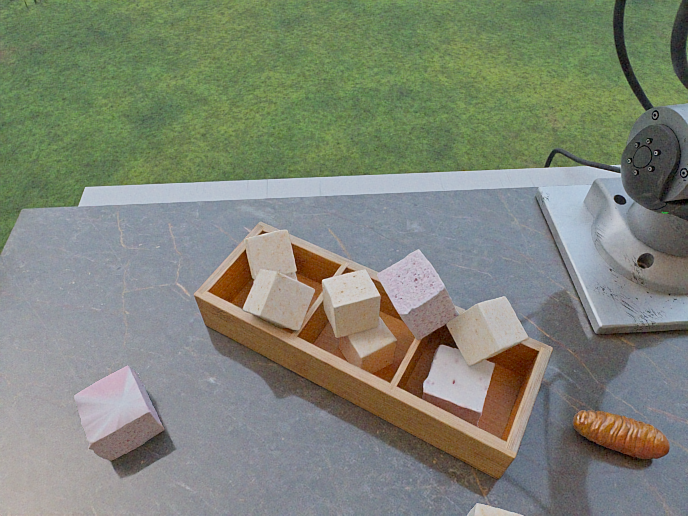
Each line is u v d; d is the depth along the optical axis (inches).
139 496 12.91
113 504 12.79
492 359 14.96
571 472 13.24
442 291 12.68
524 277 17.22
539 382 13.07
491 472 12.99
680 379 14.87
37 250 18.04
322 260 15.87
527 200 19.54
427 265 13.19
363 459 13.46
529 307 16.46
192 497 12.89
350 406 14.38
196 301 15.06
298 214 19.11
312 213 19.14
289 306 13.68
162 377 14.96
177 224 18.81
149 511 12.69
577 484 13.05
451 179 20.47
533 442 13.73
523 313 16.32
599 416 13.31
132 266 17.58
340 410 14.31
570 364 15.18
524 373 14.65
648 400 14.46
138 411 12.87
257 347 15.13
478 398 12.97
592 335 15.80
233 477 13.19
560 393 14.61
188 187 20.23
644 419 14.12
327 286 13.75
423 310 12.95
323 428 13.99
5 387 14.78
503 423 13.90
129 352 15.48
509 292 16.83
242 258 15.98
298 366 14.56
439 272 17.37
